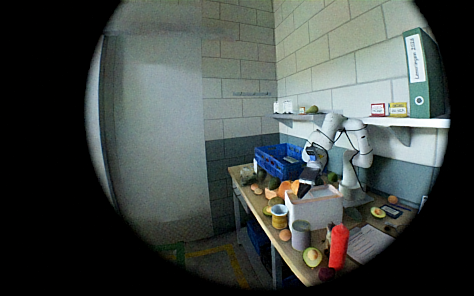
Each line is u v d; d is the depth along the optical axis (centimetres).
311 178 66.7
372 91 92.2
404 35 50.2
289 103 141.3
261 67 192.9
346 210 71.2
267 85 195.9
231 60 177.7
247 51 185.6
